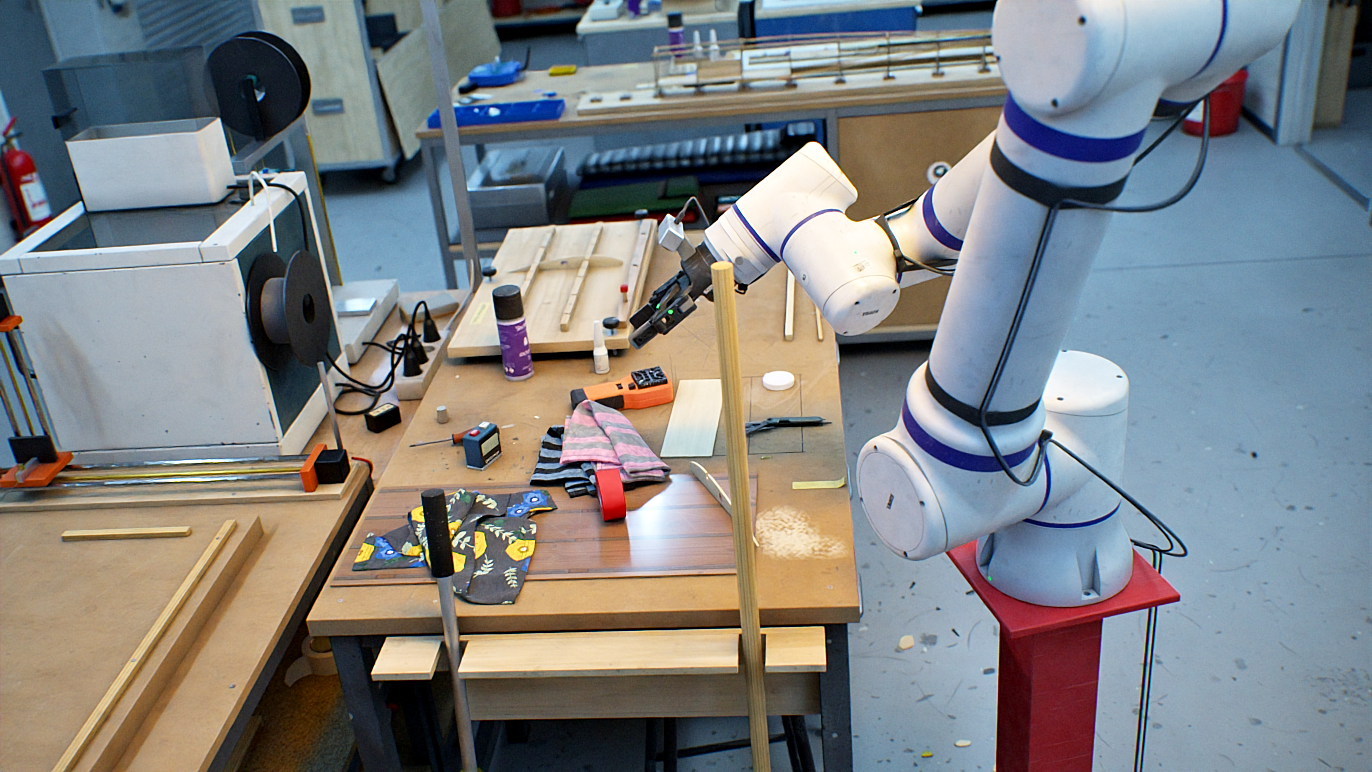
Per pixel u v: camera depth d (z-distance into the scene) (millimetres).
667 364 2280
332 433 2396
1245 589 2890
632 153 4310
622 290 2387
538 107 3850
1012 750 1861
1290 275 4360
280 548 1942
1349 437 3413
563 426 2017
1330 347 3873
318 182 2803
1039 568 1638
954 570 3063
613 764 2596
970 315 1342
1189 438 3489
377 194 6248
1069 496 1588
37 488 2116
